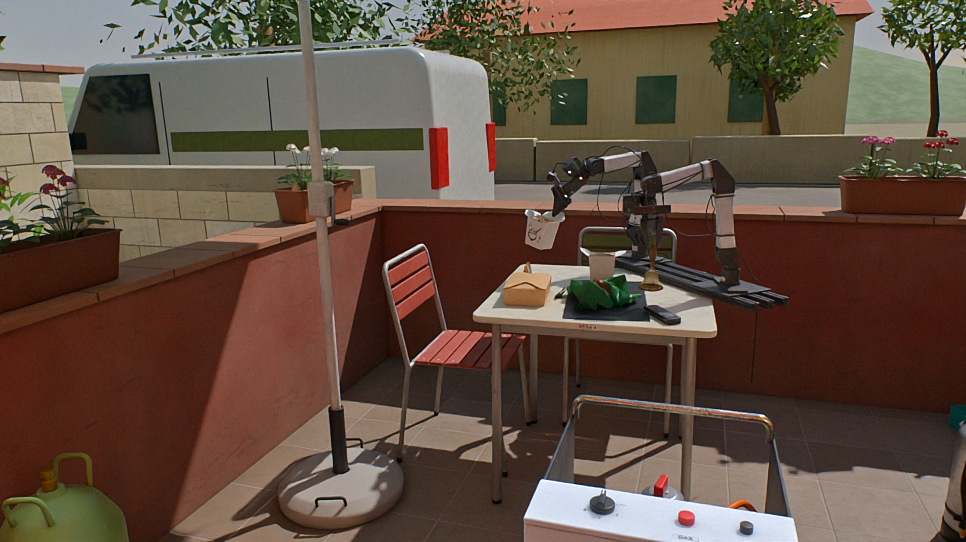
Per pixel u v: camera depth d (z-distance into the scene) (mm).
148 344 2208
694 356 2138
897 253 2992
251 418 2750
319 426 3107
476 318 2263
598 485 2565
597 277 2614
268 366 2842
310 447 2913
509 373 3678
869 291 3064
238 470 2687
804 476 2593
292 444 2943
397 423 3118
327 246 2323
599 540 1053
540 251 3524
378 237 3761
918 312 3020
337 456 2489
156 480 2272
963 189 2894
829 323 3151
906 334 3056
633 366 3506
